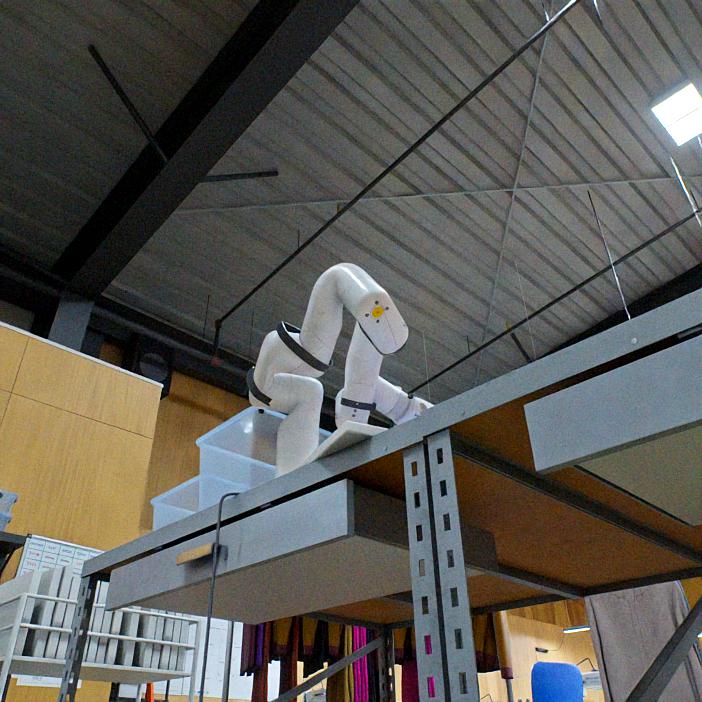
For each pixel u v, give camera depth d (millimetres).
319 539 1096
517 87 5755
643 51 5569
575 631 11278
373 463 1138
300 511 1163
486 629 3261
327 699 3278
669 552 1615
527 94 5789
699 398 710
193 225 6657
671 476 882
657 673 1184
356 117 5813
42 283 5930
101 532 4109
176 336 7537
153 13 4999
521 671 9739
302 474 1194
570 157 6427
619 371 794
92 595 1737
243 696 6424
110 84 5370
